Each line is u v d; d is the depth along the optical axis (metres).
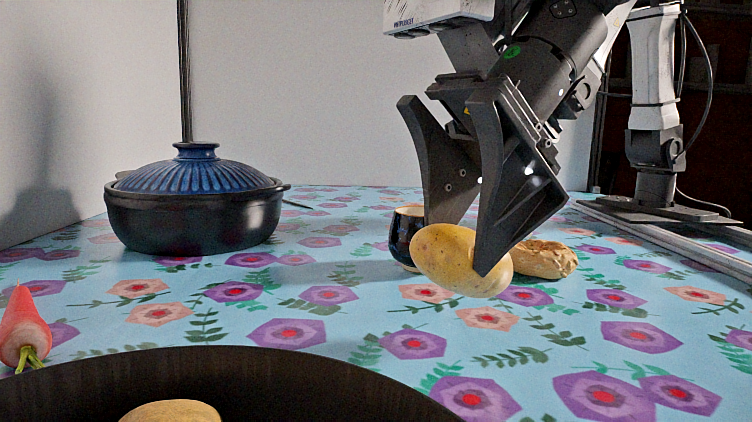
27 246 0.602
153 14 0.996
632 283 0.524
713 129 3.187
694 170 3.243
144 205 0.544
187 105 1.165
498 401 0.295
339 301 0.452
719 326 0.413
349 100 1.195
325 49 1.169
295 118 1.199
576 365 0.341
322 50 1.169
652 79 0.759
